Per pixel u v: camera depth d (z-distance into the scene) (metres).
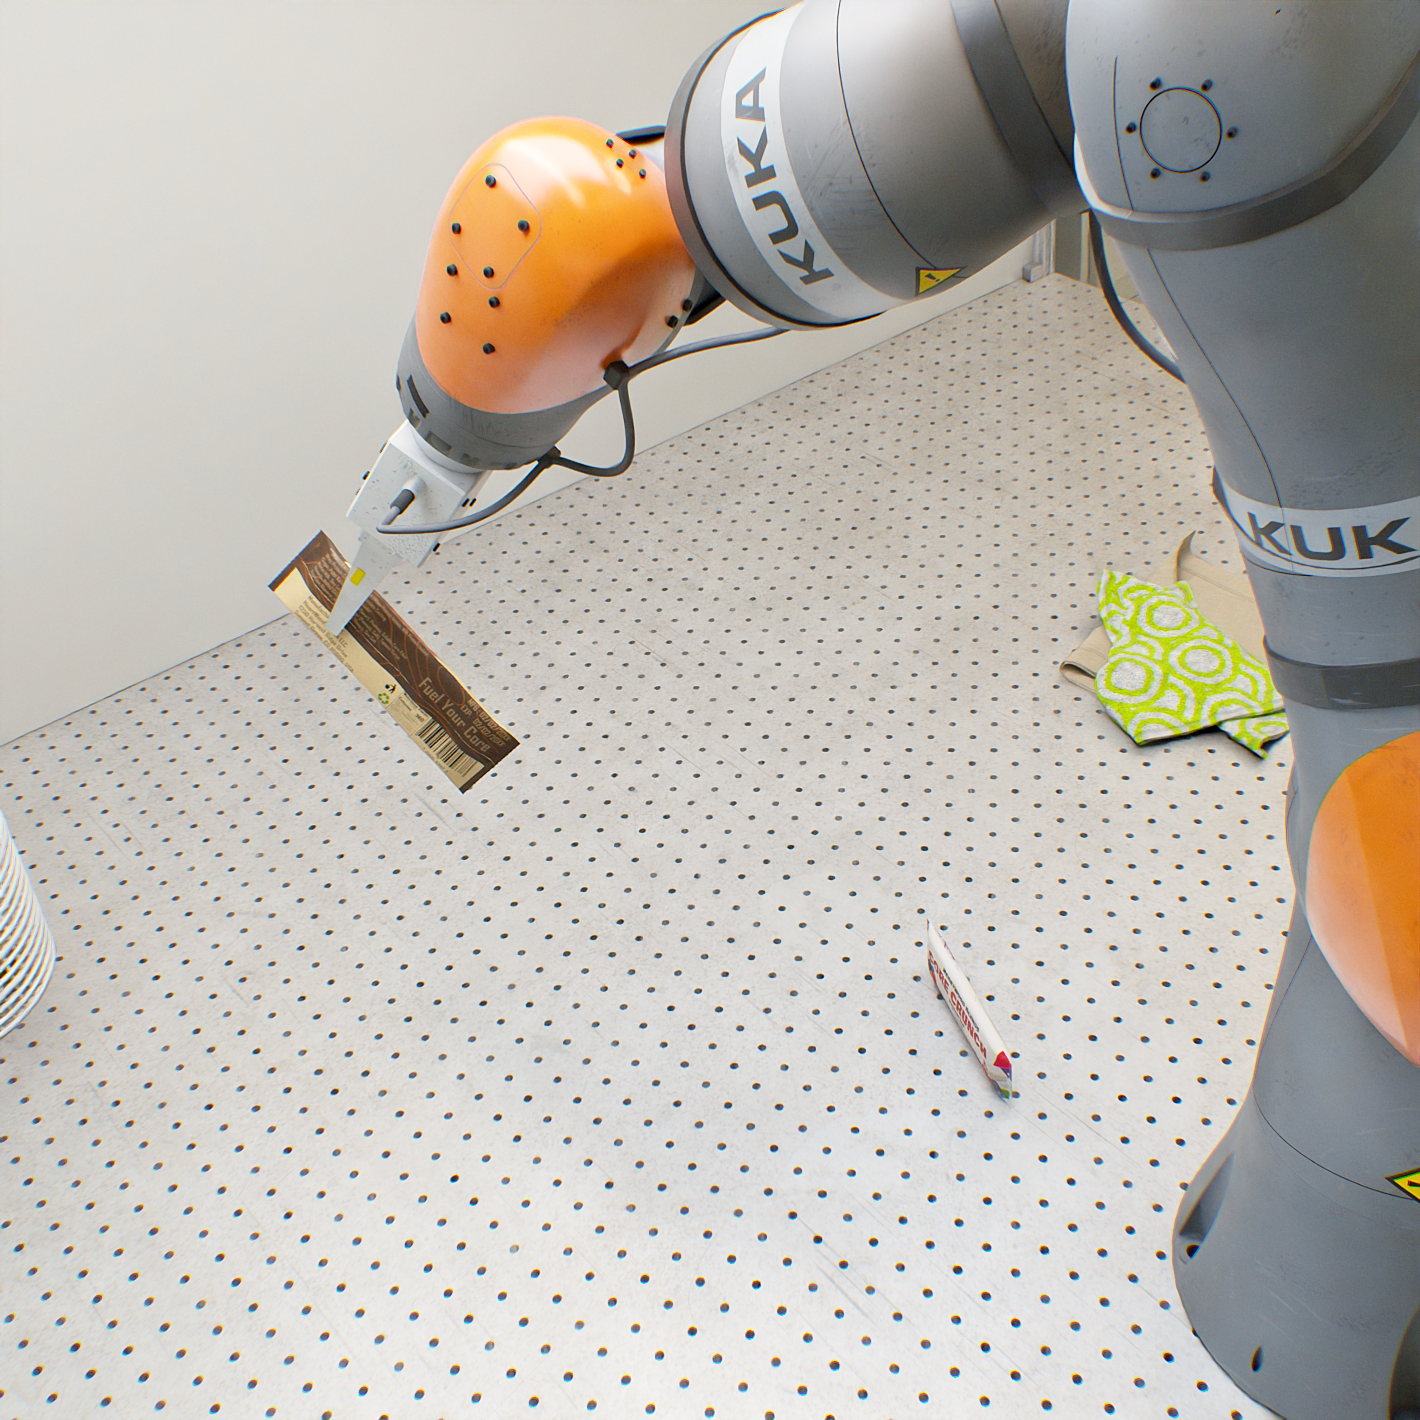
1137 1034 1.260
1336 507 0.708
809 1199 1.177
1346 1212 0.949
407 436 1.018
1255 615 1.613
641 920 1.399
